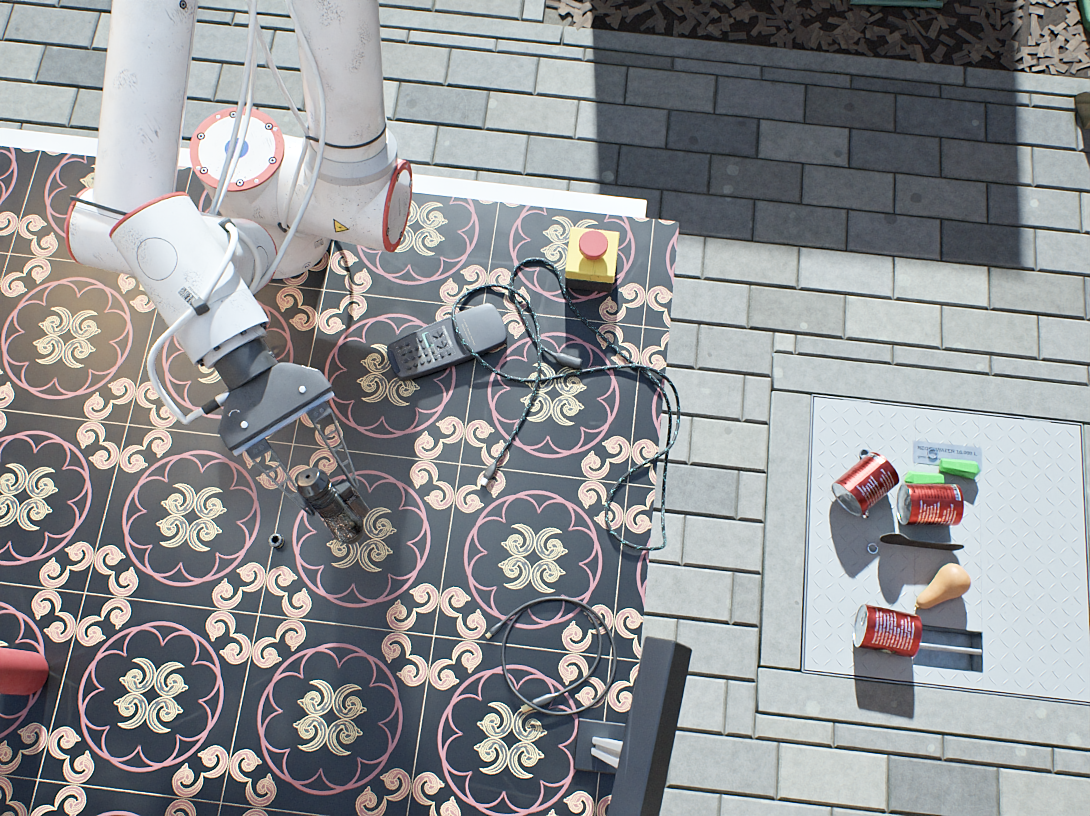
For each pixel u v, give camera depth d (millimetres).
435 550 1287
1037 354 2213
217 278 870
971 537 2091
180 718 1223
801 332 2220
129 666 1240
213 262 883
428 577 1277
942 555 2079
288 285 1391
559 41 2432
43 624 1253
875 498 2041
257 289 1012
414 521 1297
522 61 2413
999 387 2187
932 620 2040
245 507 1300
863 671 2009
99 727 1219
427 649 1251
